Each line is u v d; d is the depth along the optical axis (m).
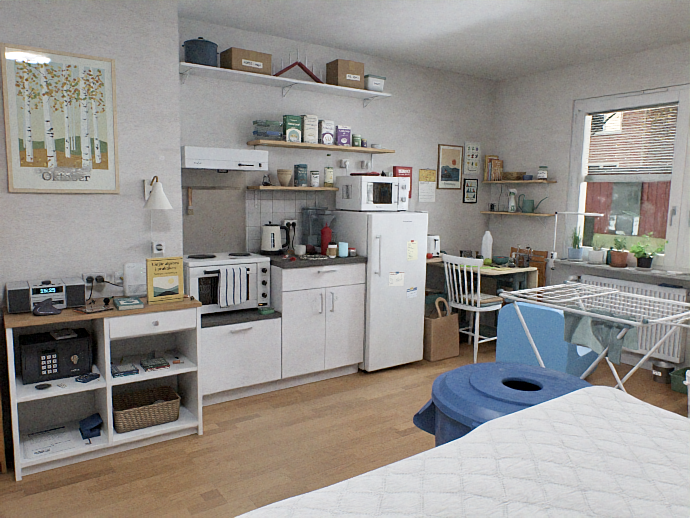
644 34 3.665
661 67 3.969
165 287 2.797
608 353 1.925
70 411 2.890
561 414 0.819
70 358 2.667
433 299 4.453
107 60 2.792
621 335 1.895
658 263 4.082
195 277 3.271
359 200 3.901
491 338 4.348
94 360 2.889
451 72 4.879
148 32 2.911
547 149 4.809
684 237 3.931
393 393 3.585
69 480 2.454
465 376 1.810
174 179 3.082
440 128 4.880
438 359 4.298
